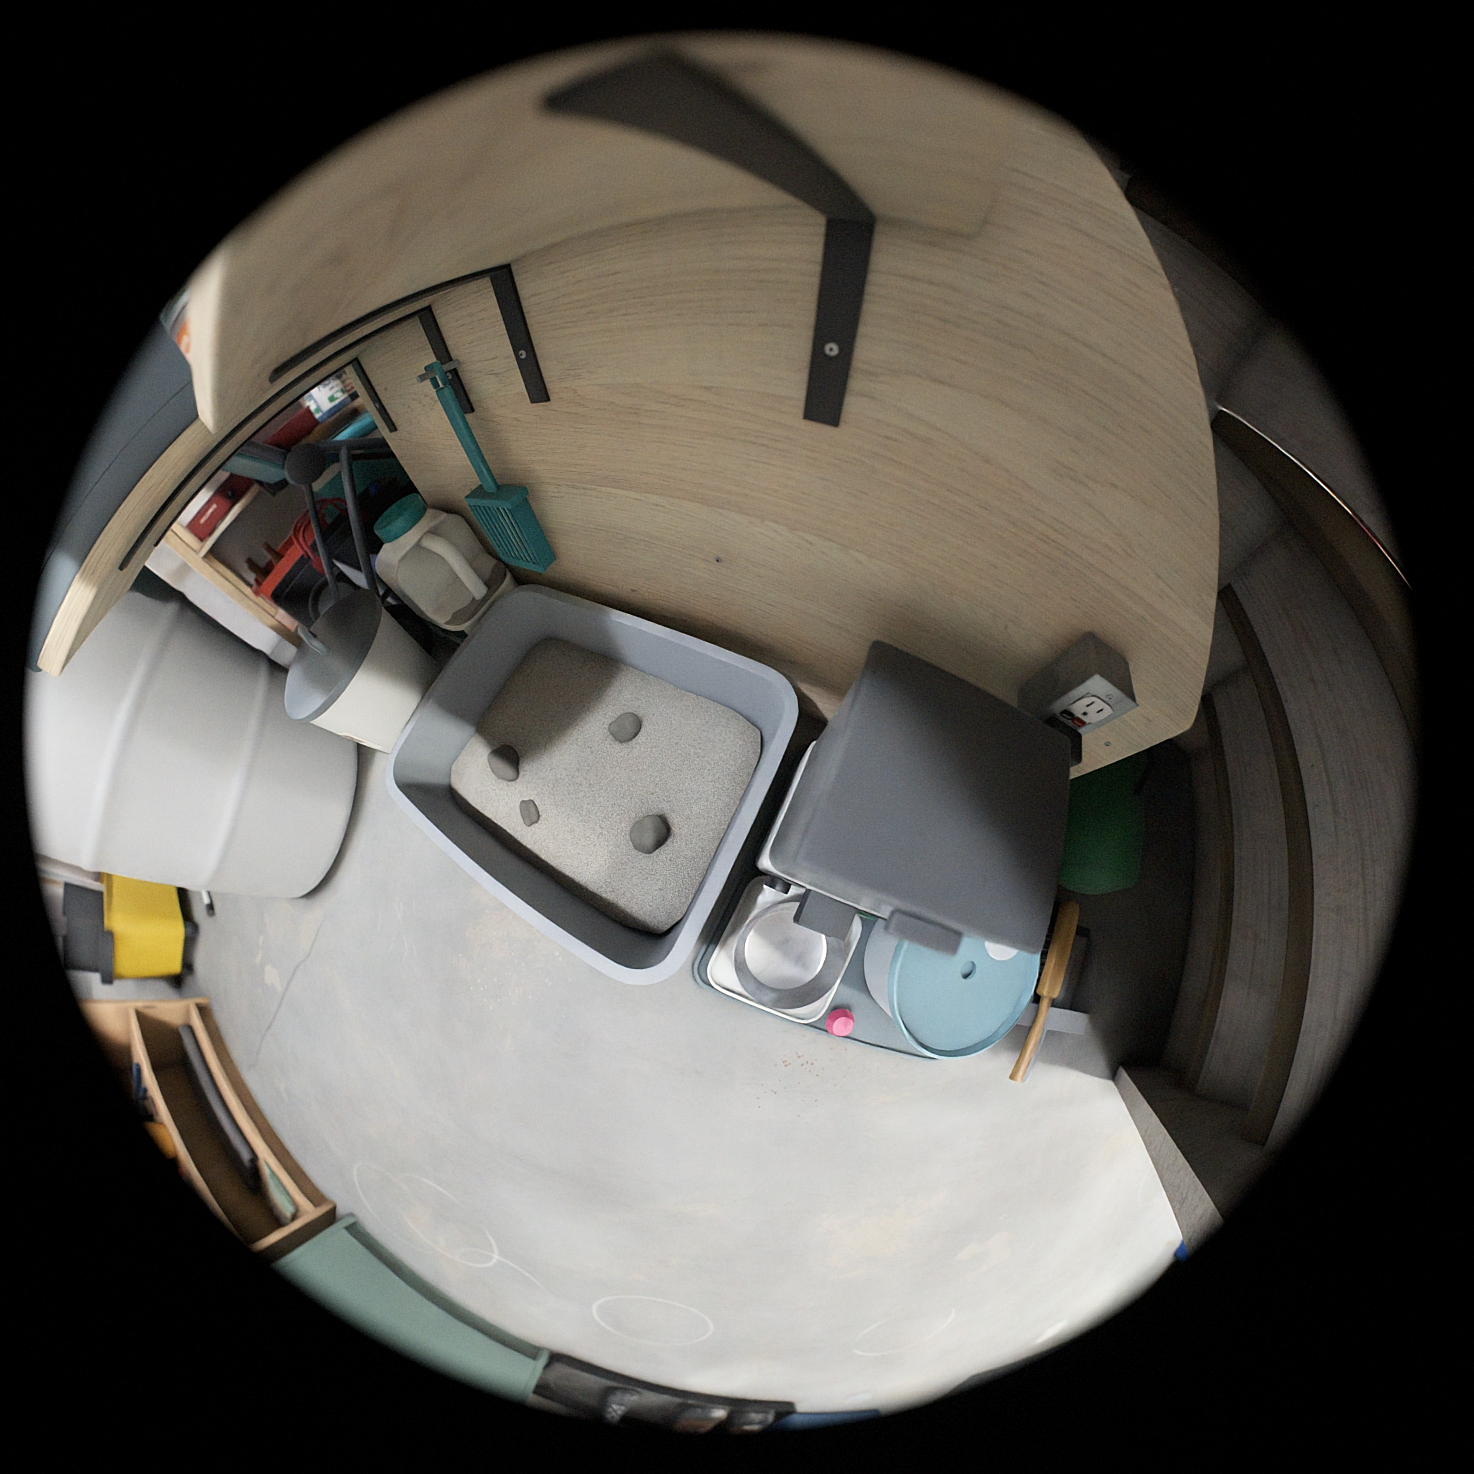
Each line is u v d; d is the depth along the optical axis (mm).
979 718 196
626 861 423
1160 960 324
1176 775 475
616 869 418
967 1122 281
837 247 73
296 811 336
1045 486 134
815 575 301
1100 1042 290
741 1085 342
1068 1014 296
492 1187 227
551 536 410
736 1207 247
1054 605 194
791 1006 351
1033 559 178
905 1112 306
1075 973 355
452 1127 272
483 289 115
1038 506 147
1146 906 377
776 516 263
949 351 102
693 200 52
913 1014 285
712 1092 338
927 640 300
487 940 413
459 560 385
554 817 446
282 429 303
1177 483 73
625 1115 318
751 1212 242
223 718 209
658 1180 270
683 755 476
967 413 127
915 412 143
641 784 462
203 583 343
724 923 430
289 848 320
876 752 189
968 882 159
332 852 413
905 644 320
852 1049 357
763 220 69
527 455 287
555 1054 352
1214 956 187
